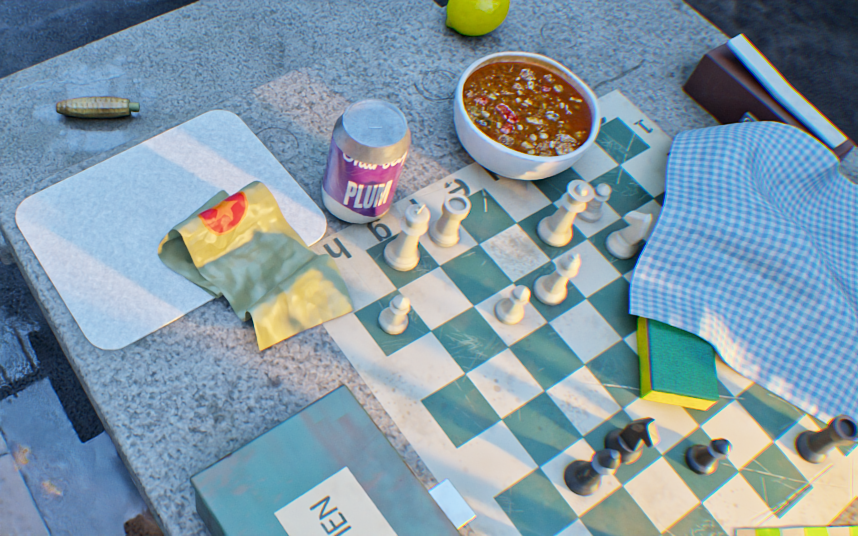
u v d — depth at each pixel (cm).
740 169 68.4
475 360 65.7
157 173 76.6
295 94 82.2
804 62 183.8
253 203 69.6
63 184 76.1
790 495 58.4
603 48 85.5
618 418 62.6
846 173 75.7
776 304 64.5
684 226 66.0
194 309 69.0
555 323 67.4
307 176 76.5
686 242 66.2
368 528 51.5
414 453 61.6
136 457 62.0
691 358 62.7
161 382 65.4
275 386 65.0
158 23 130.3
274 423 63.3
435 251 71.6
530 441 61.8
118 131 117.9
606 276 69.8
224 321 68.3
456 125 74.8
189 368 66.0
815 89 178.8
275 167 76.7
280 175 76.2
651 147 77.7
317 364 66.0
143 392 64.9
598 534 57.7
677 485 59.4
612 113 80.2
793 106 72.1
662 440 61.4
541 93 75.0
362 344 66.8
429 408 63.6
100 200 75.0
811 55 185.2
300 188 75.3
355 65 84.4
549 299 67.8
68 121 119.2
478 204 74.3
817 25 191.3
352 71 83.9
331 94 82.2
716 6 194.7
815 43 187.6
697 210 66.0
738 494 58.7
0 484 132.9
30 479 133.3
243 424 63.3
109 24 192.7
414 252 69.5
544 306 68.3
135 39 128.4
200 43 127.6
